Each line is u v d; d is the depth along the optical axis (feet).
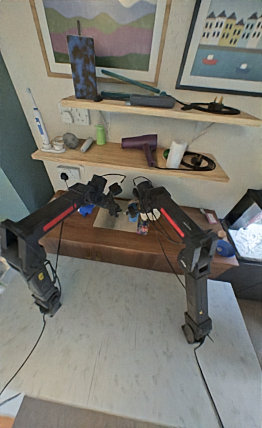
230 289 2.200
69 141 2.207
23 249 0.992
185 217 1.409
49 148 2.194
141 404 1.397
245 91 1.902
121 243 2.635
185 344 1.724
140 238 2.738
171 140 2.496
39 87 2.190
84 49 1.412
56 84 2.138
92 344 1.672
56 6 1.613
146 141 2.273
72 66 1.482
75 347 1.645
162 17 1.577
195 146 2.517
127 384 1.479
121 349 1.658
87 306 1.928
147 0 1.511
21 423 2.715
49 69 1.994
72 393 1.417
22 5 1.653
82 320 1.820
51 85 2.154
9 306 1.873
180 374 1.552
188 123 2.282
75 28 1.710
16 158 2.441
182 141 1.907
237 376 1.569
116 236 2.735
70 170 3.087
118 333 1.755
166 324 1.847
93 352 1.626
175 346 1.706
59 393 1.412
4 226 1.019
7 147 2.248
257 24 1.531
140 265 3.059
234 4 1.463
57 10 1.632
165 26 1.604
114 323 1.820
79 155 2.186
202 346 1.722
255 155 2.499
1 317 1.789
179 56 1.782
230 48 1.671
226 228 3.253
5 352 1.582
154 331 1.791
